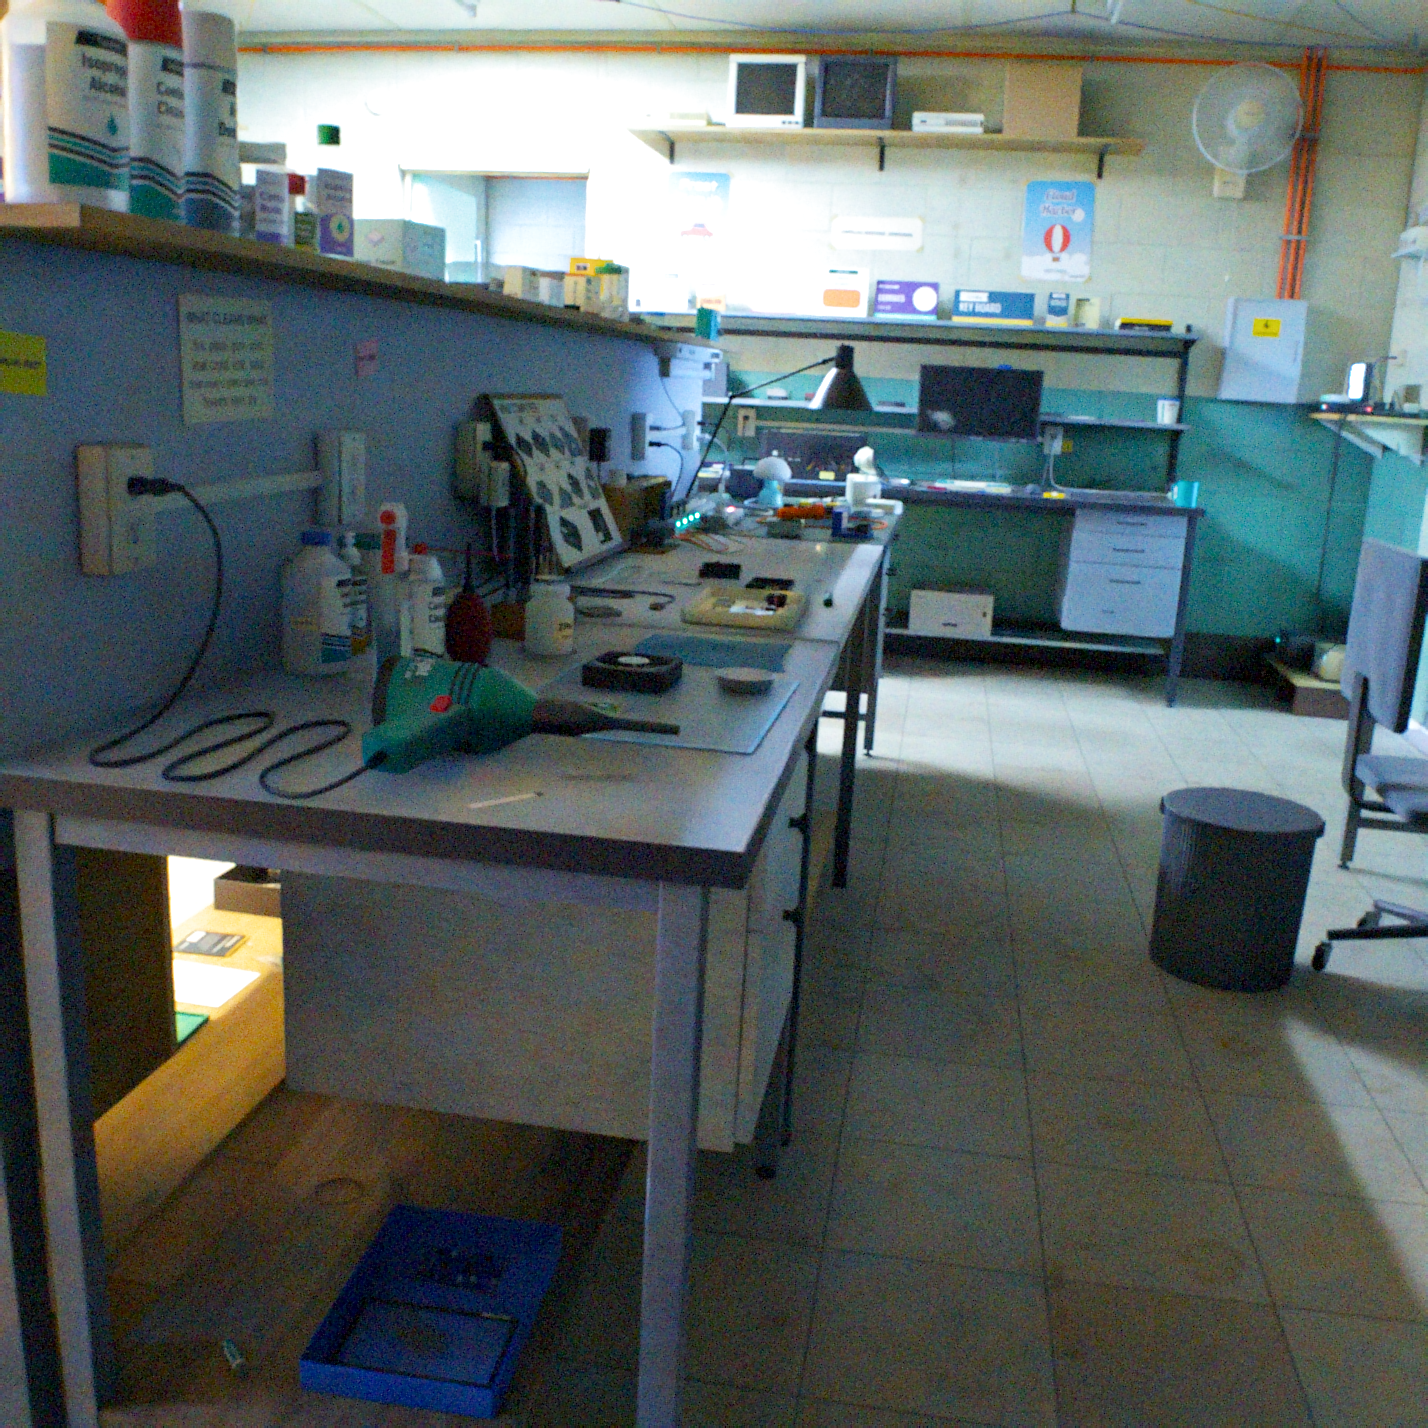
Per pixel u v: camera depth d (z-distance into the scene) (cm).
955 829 374.2
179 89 117.9
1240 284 564.1
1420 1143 221.1
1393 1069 246.6
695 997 108.4
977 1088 234.0
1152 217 564.2
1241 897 272.8
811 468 563.4
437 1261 154.2
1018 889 330.6
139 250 121.4
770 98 555.3
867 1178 205.3
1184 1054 249.5
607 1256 183.6
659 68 584.0
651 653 175.1
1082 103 559.1
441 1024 159.0
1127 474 588.3
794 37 569.3
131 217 107.4
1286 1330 173.9
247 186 134.6
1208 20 512.9
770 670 168.5
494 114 599.6
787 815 165.6
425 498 209.9
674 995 108.6
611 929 152.8
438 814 108.1
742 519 357.3
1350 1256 190.1
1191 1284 182.9
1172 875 282.6
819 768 427.6
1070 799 407.8
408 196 619.7
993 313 569.9
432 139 606.4
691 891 106.4
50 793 112.3
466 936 156.0
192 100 123.7
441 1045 159.7
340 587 152.7
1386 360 560.8
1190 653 600.1
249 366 152.9
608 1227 190.1
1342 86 541.1
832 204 584.5
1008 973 281.8
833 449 542.5
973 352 588.1
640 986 153.7
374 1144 178.3
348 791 112.7
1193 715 528.0
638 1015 154.6
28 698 120.0
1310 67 539.7
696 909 106.7
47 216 101.5
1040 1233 193.3
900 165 576.4
